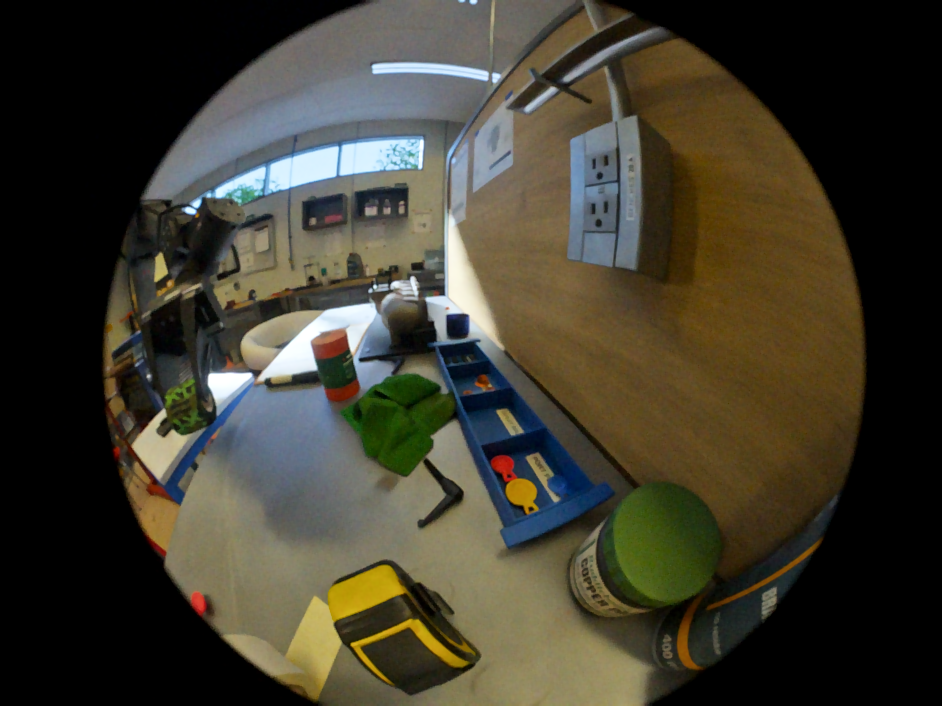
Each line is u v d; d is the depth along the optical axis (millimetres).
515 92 210
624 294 179
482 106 321
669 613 51
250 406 244
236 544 71
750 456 72
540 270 302
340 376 276
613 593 62
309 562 95
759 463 64
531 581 109
